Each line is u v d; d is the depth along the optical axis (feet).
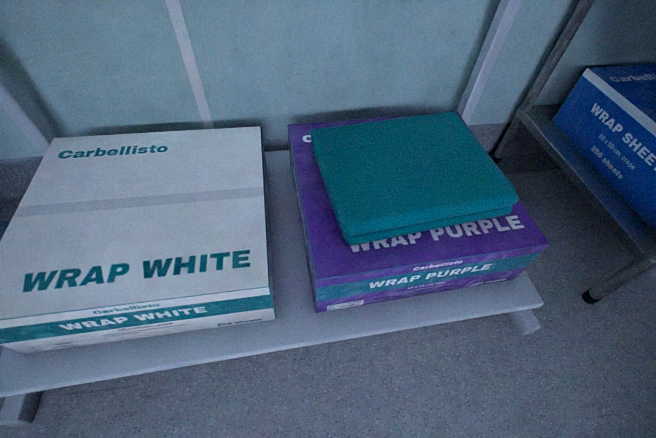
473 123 3.049
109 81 2.192
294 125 2.255
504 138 3.107
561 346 2.236
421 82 2.616
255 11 2.023
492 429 1.922
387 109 2.759
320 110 2.652
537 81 2.655
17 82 2.097
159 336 1.759
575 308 2.410
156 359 1.690
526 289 2.044
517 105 2.974
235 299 1.580
